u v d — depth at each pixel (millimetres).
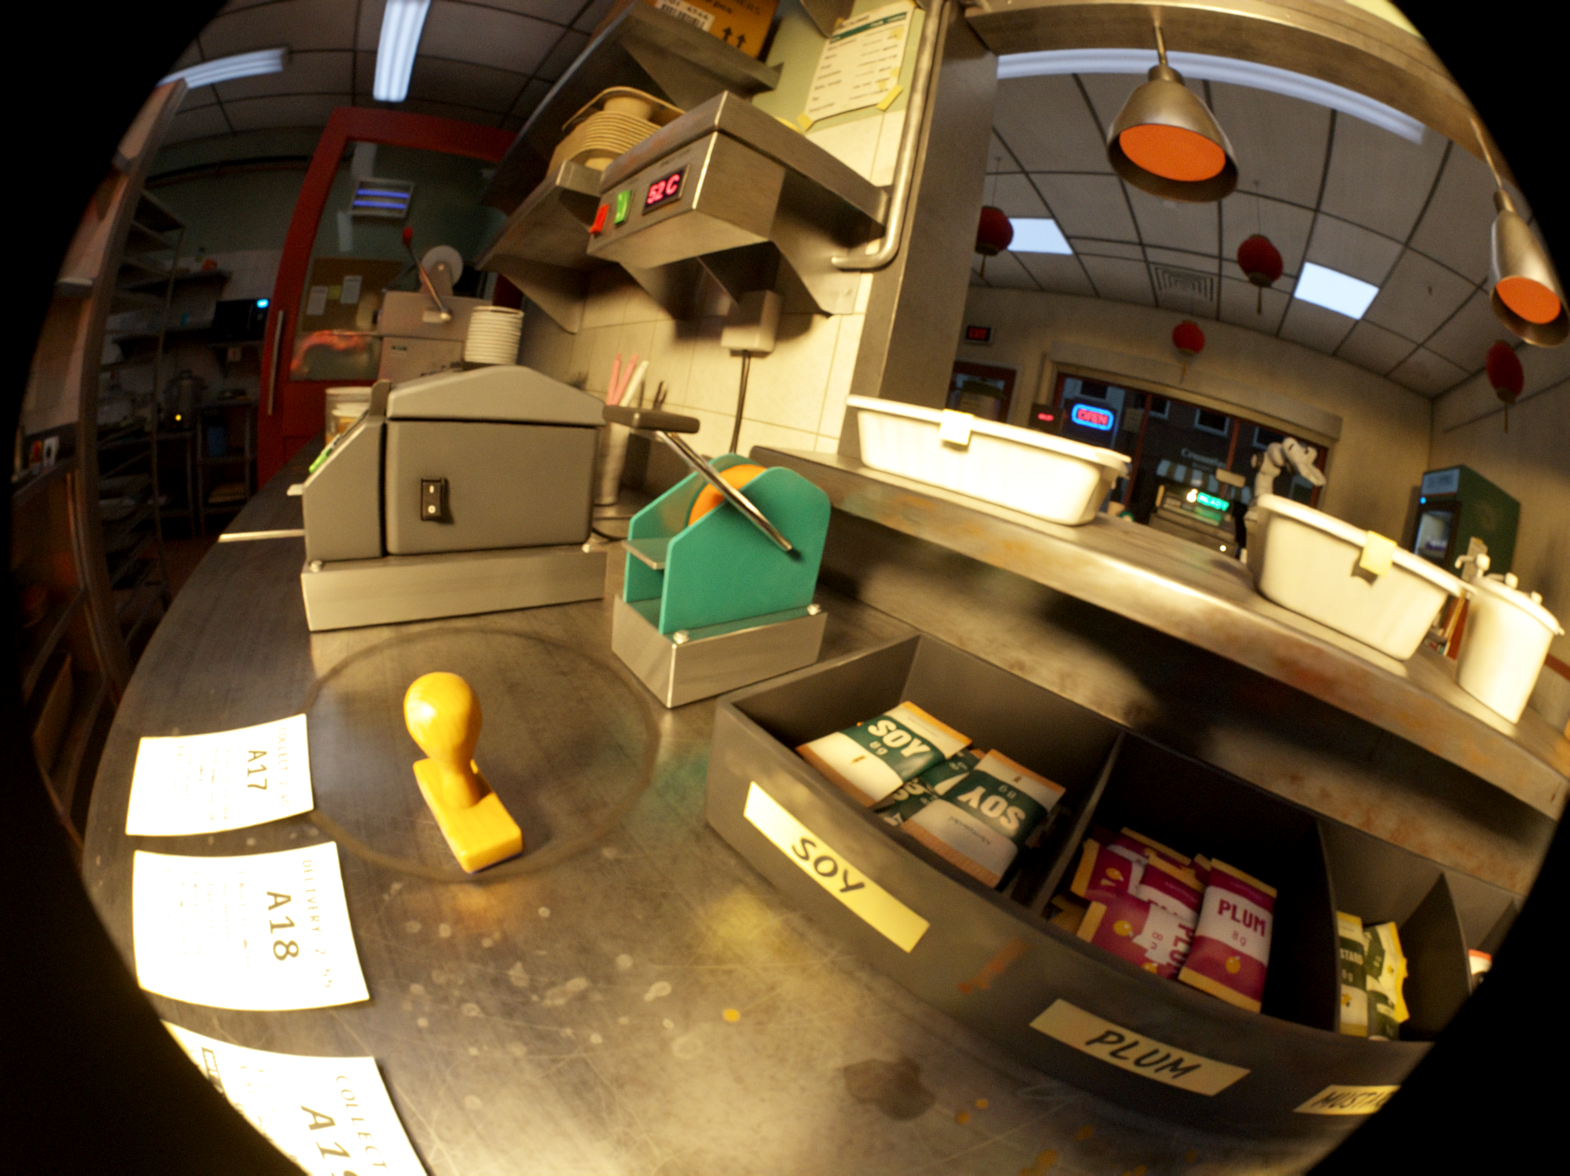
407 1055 54
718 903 165
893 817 193
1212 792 180
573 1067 80
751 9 514
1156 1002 72
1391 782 165
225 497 1613
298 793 121
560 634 341
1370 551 149
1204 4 167
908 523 322
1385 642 148
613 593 432
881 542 524
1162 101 260
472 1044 72
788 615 352
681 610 289
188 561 1229
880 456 391
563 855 166
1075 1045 85
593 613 386
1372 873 94
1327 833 125
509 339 669
